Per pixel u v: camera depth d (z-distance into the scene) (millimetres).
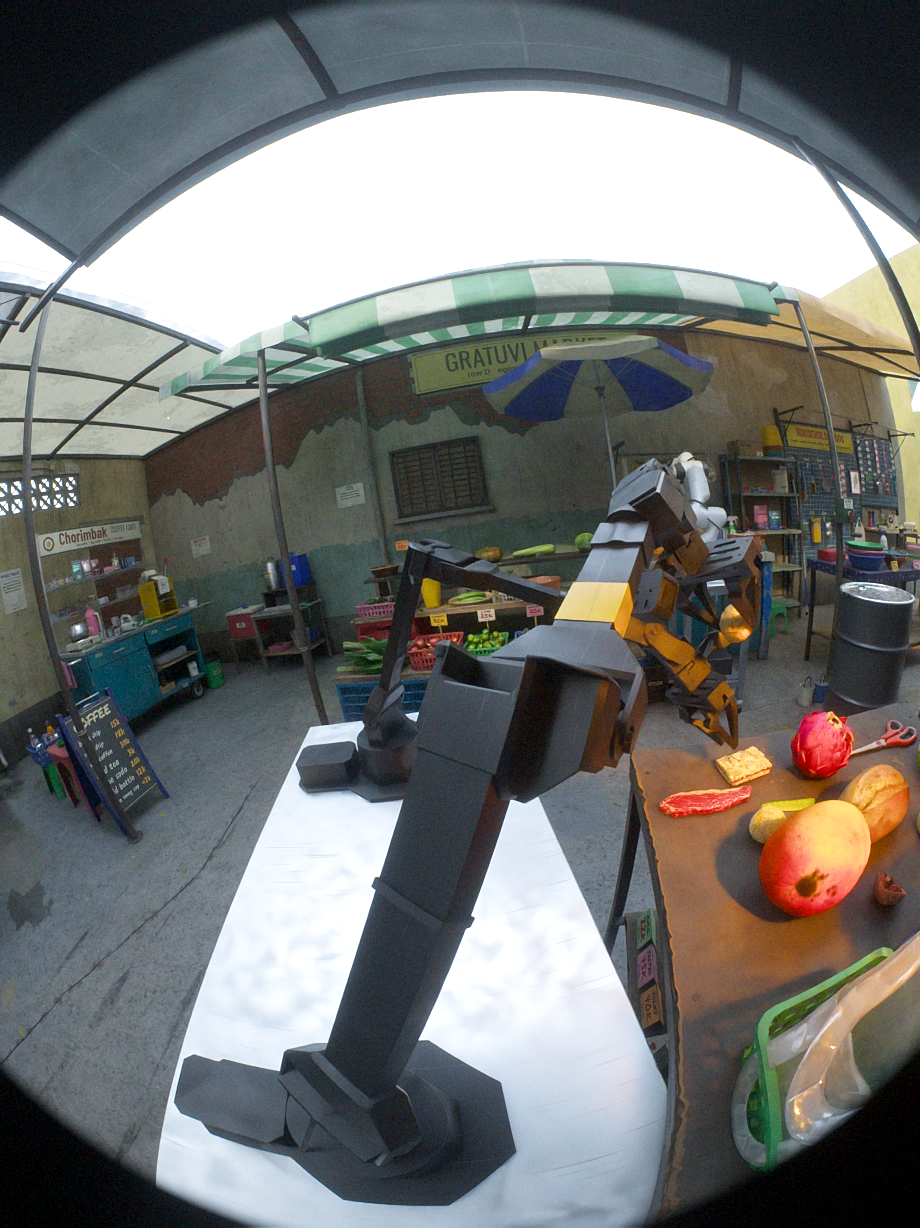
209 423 3689
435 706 172
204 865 1285
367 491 3694
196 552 4190
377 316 1370
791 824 247
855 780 273
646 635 486
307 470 3723
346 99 310
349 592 4002
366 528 3795
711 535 1752
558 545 3551
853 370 2241
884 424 2303
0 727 1879
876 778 245
